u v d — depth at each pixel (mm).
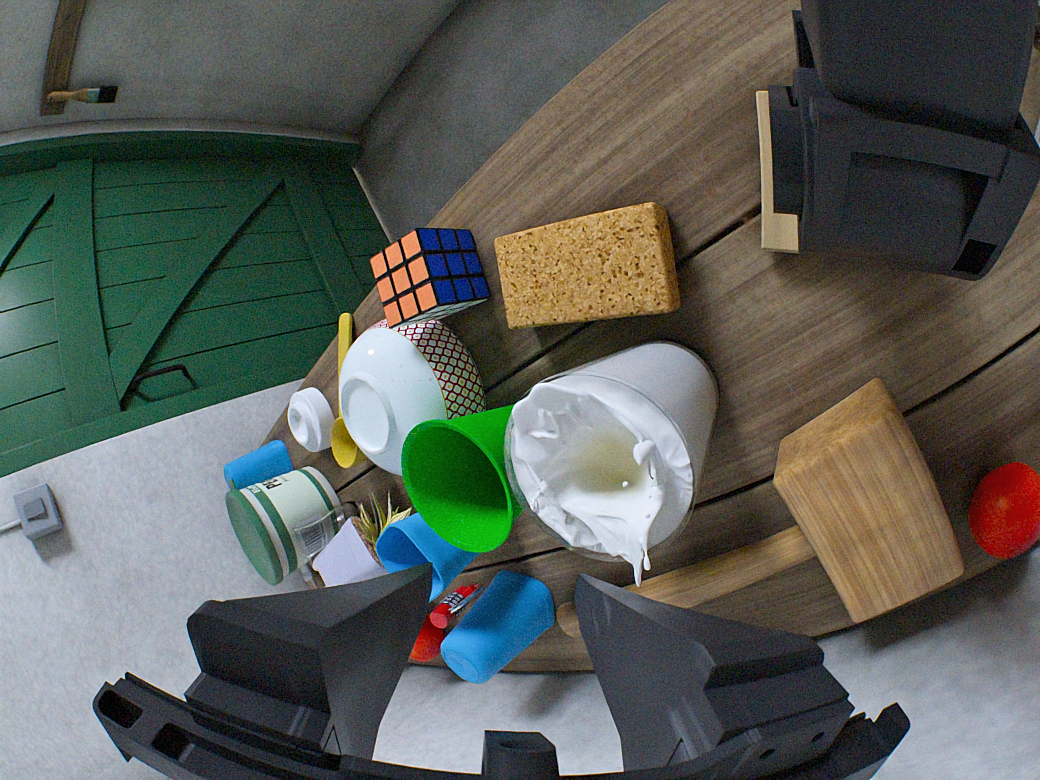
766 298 221
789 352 220
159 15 561
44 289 558
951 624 156
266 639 55
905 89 51
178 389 772
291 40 931
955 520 170
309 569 653
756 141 199
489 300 326
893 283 177
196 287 892
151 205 848
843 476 166
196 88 862
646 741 73
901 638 183
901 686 149
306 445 505
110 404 620
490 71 1144
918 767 89
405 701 475
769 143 186
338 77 1186
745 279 225
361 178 1552
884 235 84
